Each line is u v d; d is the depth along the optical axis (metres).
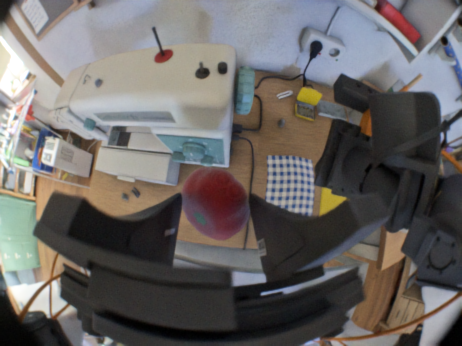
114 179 0.395
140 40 0.386
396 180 0.082
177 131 0.221
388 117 0.074
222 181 0.130
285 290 0.330
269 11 0.307
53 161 0.616
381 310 0.790
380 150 0.089
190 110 0.171
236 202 0.125
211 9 0.312
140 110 0.171
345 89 0.141
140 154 0.336
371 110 0.093
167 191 0.400
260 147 0.447
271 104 0.487
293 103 0.495
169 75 0.160
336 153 0.193
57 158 0.658
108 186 0.387
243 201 0.131
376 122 0.088
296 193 0.418
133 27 0.328
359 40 0.303
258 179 0.423
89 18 0.222
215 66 0.166
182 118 0.190
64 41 0.242
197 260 0.371
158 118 0.191
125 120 0.197
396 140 0.072
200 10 0.313
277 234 0.082
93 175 0.390
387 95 0.069
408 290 0.633
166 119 0.194
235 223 0.127
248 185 0.418
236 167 0.428
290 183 0.425
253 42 0.420
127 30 0.332
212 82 0.159
